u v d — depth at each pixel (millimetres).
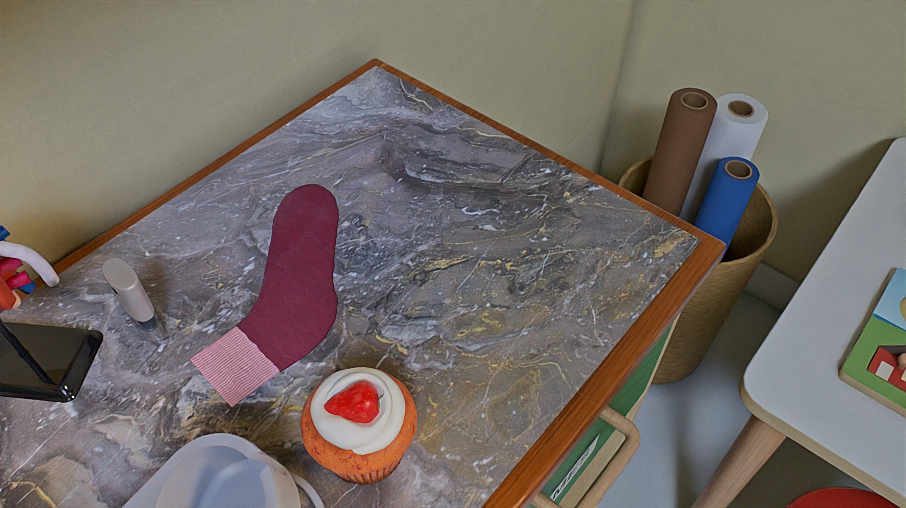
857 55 1130
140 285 511
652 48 1383
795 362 857
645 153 1555
